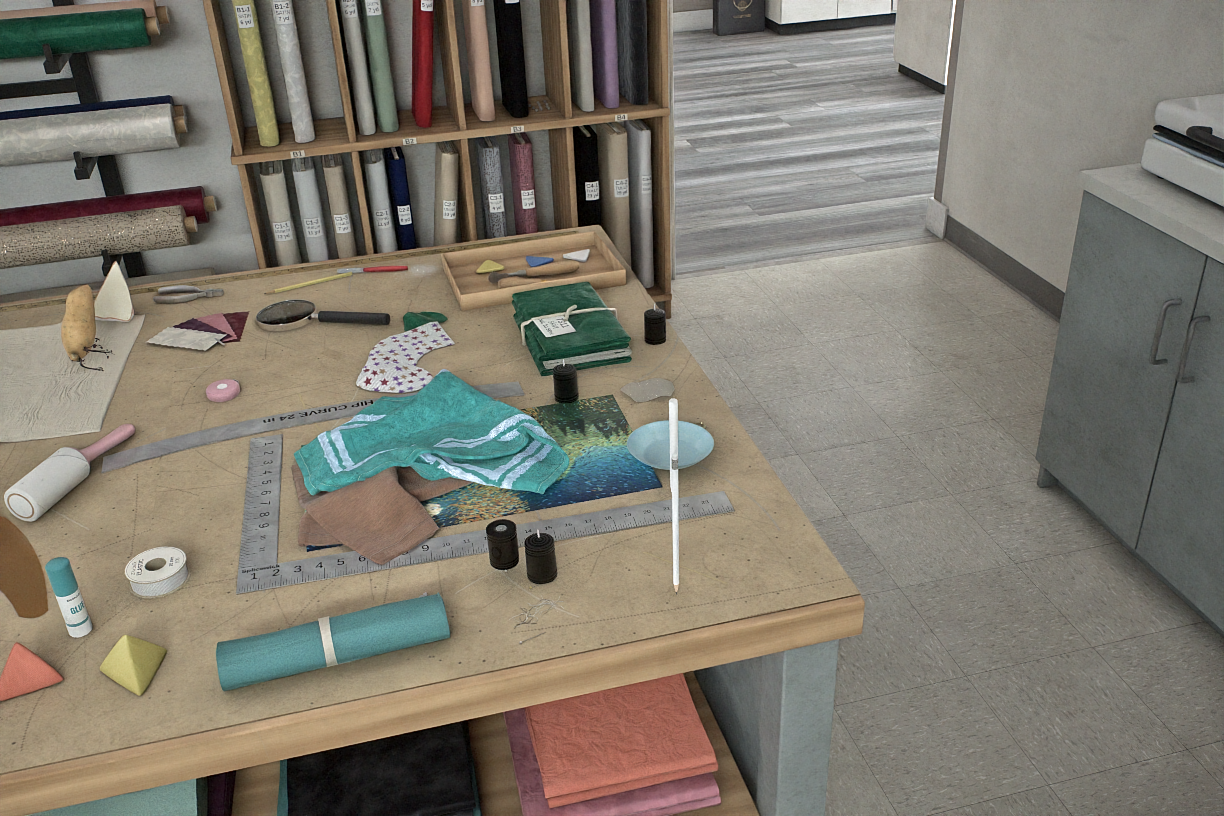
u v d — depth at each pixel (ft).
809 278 13.811
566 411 5.457
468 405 5.399
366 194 12.403
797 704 4.488
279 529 4.721
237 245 12.406
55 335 6.402
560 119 11.535
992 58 13.028
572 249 7.178
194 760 3.752
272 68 11.531
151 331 6.404
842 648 8.226
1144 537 8.481
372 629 3.957
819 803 4.825
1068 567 8.915
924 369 11.748
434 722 3.940
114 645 4.140
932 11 20.255
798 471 10.216
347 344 6.170
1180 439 7.927
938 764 7.274
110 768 3.680
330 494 4.737
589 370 5.810
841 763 7.311
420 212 12.656
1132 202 7.964
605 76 11.655
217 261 12.435
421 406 5.282
